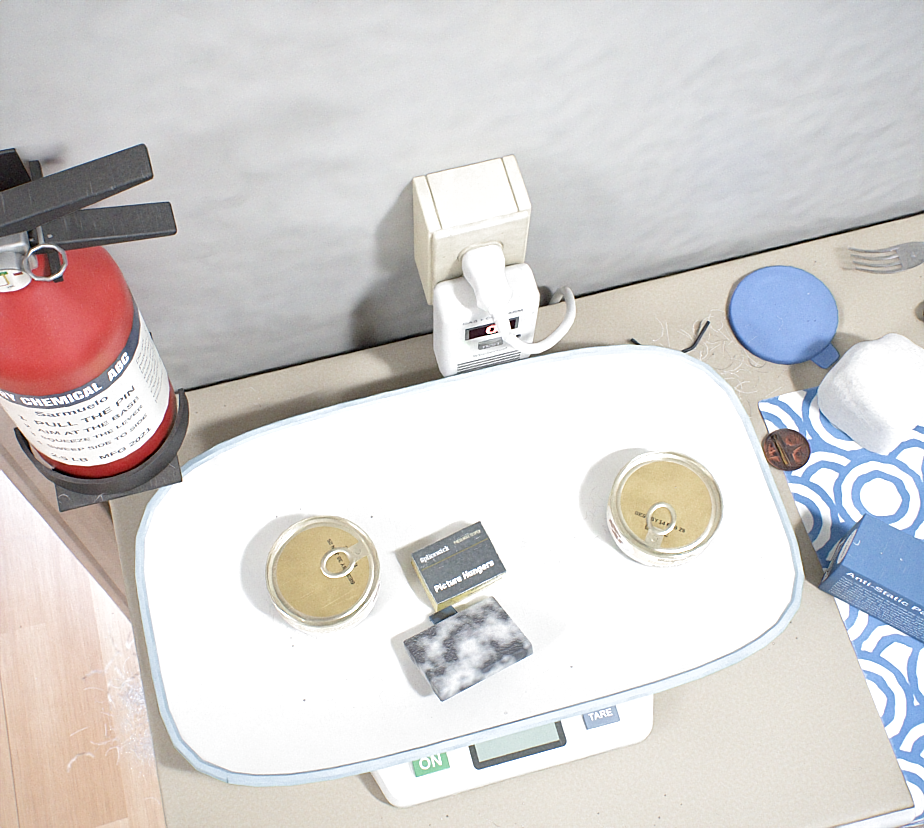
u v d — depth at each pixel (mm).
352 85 882
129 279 1026
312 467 1100
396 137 948
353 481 1103
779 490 1166
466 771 1050
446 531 1098
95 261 878
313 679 1049
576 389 1124
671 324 1223
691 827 1065
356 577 1045
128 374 929
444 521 1100
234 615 1069
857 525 1099
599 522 1102
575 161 1041
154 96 841
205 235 998
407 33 850
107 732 1873
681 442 1124
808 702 1101
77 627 1925
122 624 1927
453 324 1031
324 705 1036
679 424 1127
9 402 914
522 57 904
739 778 1079
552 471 1115
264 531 1091
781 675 1109
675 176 1105
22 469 1260
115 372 910
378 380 1199
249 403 1190
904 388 1118
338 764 1002
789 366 1209
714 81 994
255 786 999
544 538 1097
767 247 1275
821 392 1180
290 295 1113
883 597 1078
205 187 943
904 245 1248
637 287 1236
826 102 1065
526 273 1040
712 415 1129
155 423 1014
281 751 1014
